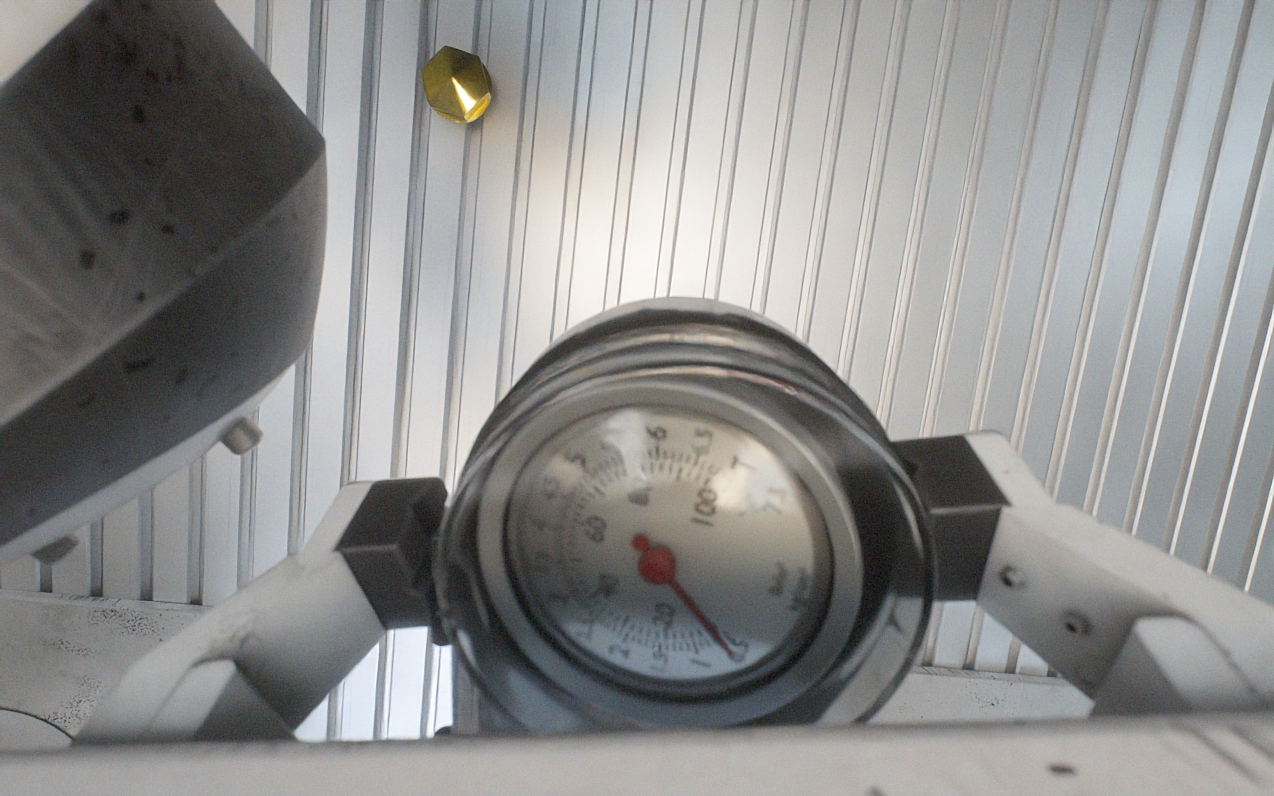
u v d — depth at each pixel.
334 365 0.404
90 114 0.059
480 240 0.397
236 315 0.073
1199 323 0.428
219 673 0.067
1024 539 0.072
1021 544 0.073
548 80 0.386
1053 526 0.070
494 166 0.391
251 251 0.072
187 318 0.066
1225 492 0.449
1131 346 0.429
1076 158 0.410
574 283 0.404
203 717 0.063
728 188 0.409
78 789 0.051
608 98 0.389
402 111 0.384
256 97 0.079
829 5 0.387
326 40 0.377
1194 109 0.407
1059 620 0.072
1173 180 0.413
